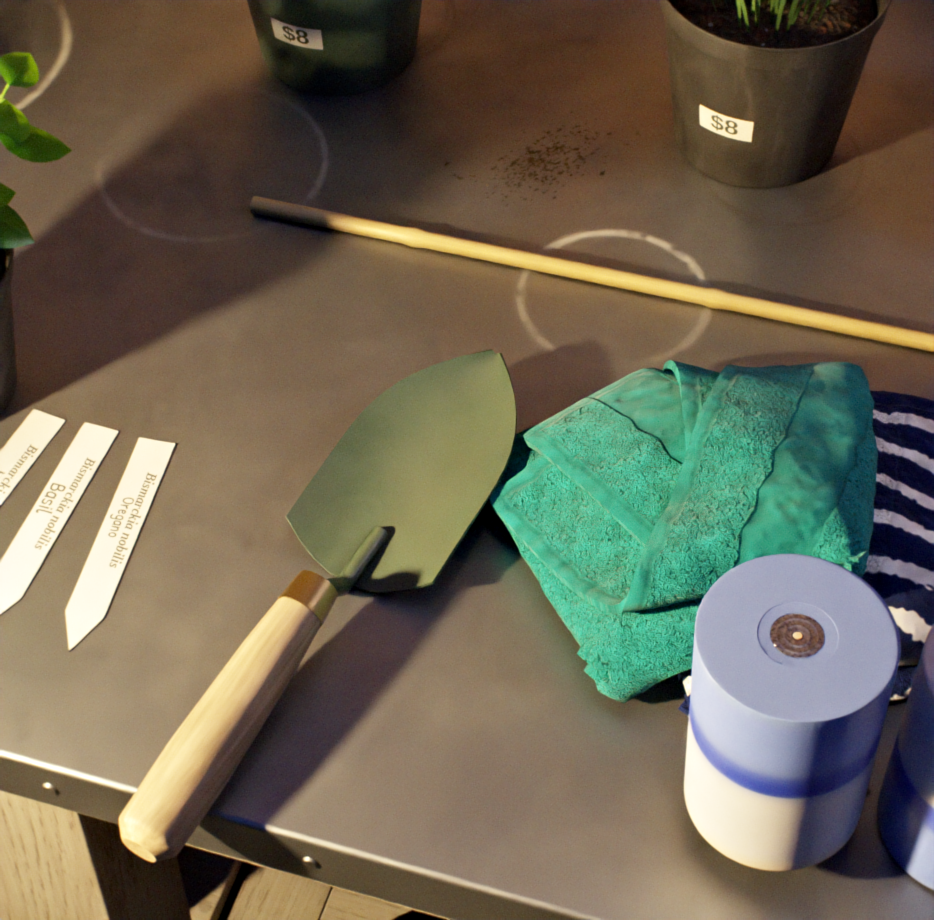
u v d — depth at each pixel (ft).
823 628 2.537
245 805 2.864
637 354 3.406
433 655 3.024
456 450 3.213
